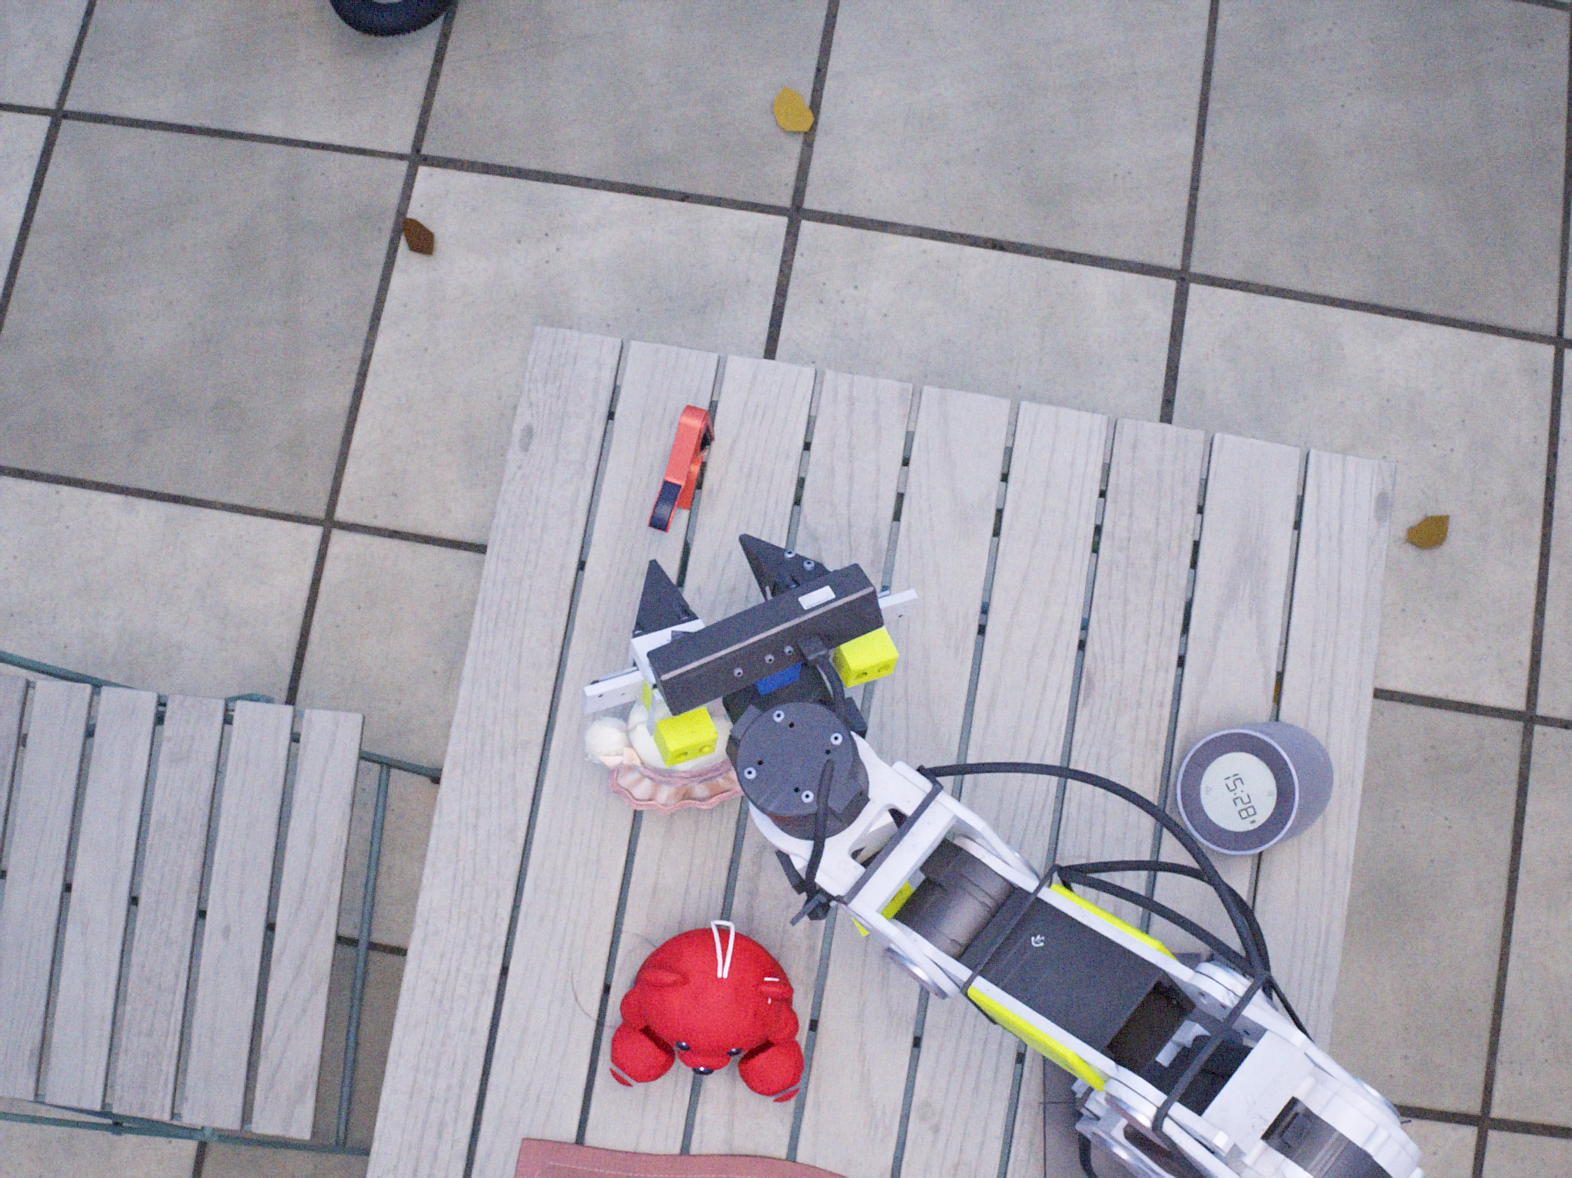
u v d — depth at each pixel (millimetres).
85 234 2332
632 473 1516
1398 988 2143
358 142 2354
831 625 1197
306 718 1736
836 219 2335
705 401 1528
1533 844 2177
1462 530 2254
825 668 1170
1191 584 2241
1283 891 1449
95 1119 2109
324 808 1719
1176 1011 1084
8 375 2294
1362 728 1475
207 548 2247
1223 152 2353
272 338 2302
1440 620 2231
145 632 2226
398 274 2319
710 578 1498
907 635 1489
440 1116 1413
